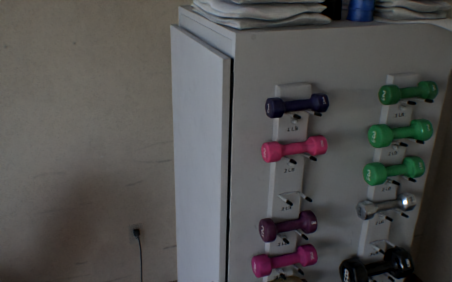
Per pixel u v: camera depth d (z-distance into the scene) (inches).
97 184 83.01
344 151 46.24
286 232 46.39
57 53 71.92
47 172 78.89
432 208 93.51
